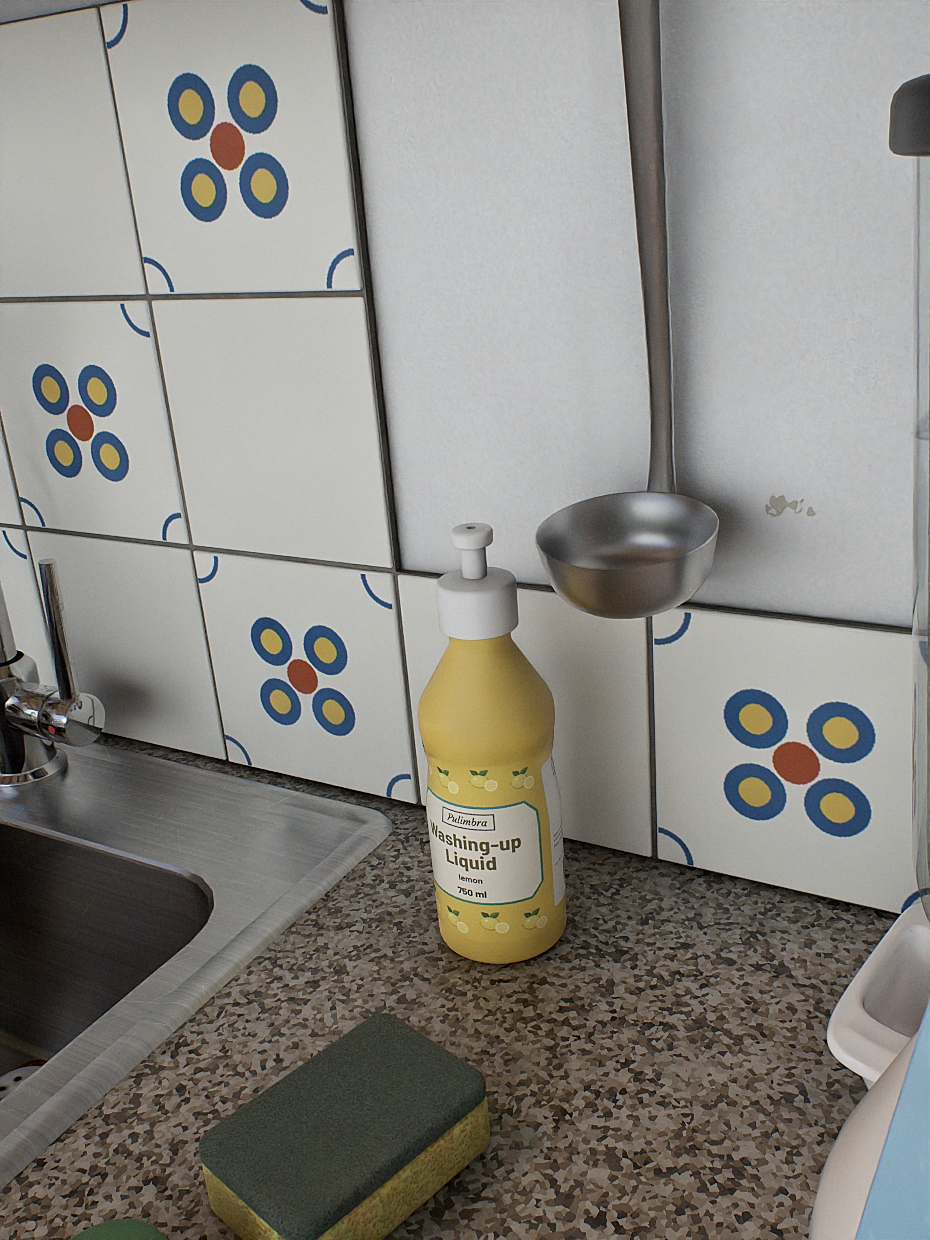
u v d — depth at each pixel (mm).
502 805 530
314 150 580
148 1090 502
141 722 806
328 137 573
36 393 741
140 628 771
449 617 515
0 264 716
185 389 679
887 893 571
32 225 692
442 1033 521
